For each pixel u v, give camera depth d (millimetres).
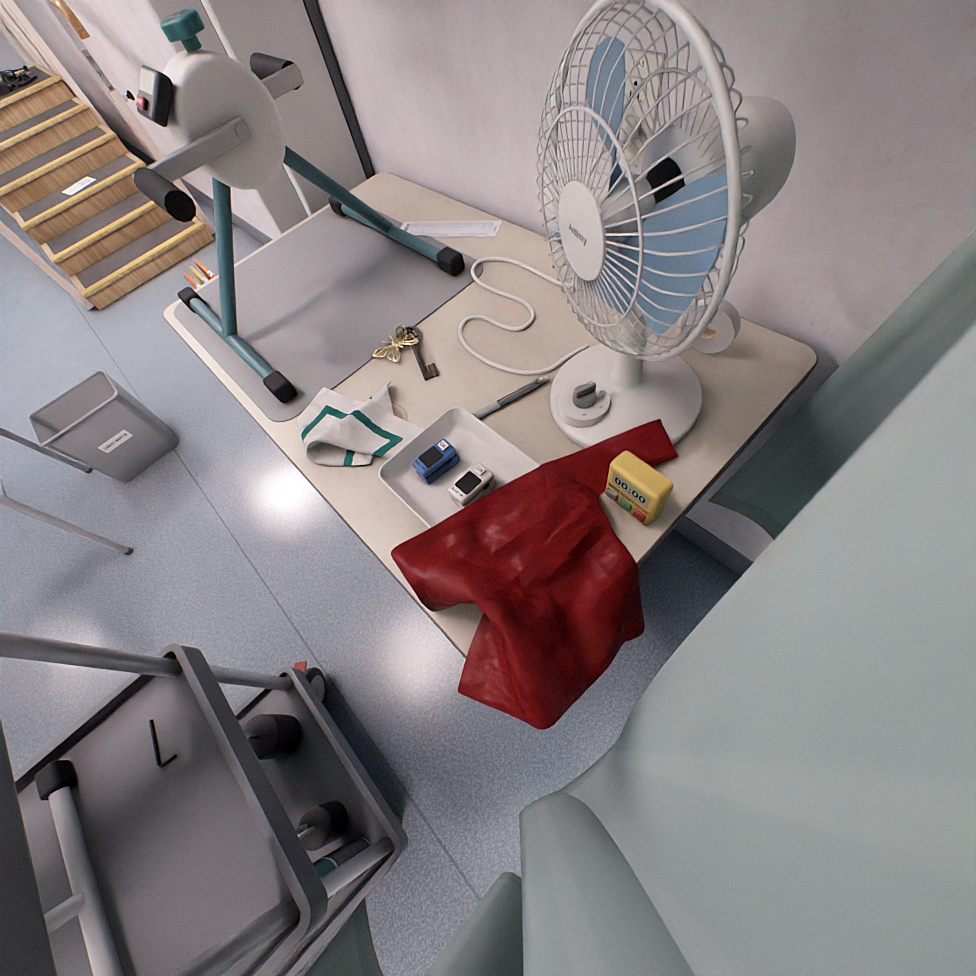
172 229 2520
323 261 904
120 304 2405
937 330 460
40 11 2568
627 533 513
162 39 1550
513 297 743
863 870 107
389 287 822
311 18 874
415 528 563
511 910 545
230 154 617
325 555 1418
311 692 1026
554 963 236
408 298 796
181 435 1809
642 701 392
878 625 73
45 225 2449
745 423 558
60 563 1585
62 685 1348
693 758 226
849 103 431
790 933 152
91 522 1657
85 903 573
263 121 621
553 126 348
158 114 547
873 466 72
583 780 701
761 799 154
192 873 593
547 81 637
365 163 1103
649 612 1167
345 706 1179
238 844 601
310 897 548
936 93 388
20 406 2096
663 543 1252
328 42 913
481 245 843
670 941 228
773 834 153
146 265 2440
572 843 423
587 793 636
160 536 1569
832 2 395
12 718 1323
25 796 680
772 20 430
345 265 883
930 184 428
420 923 937
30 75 2785
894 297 511
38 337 2379
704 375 605
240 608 1375
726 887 205
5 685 1381
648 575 1215
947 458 54
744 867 188
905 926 98
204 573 1461
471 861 974
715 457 542
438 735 1108
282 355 776
